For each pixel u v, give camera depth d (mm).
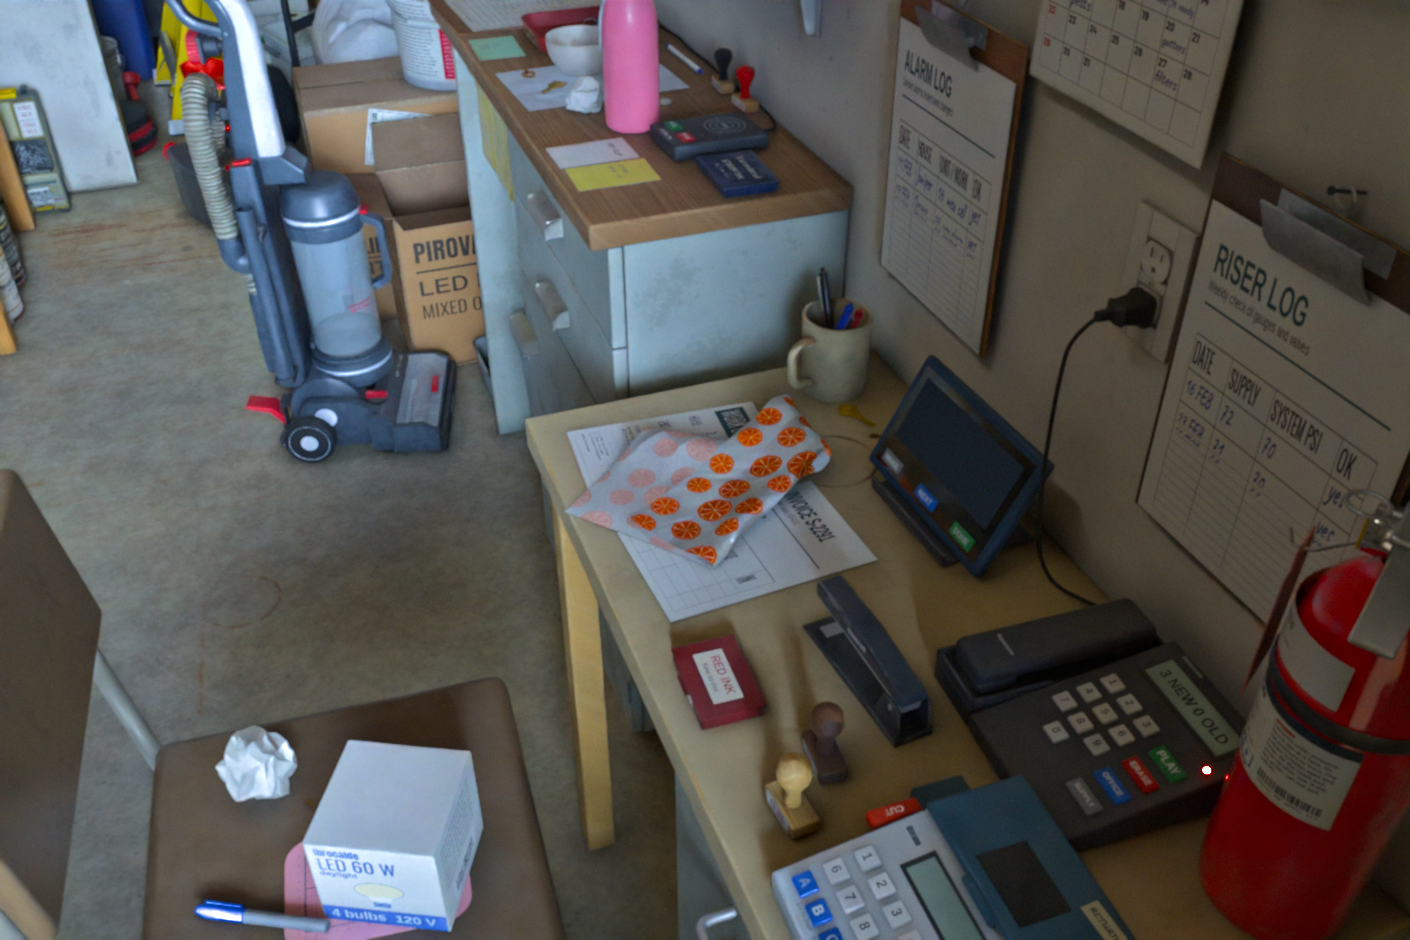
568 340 1718
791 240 1486
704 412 1394
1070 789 929
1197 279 921
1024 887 832
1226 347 907
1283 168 843
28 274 3263
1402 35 733
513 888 1227
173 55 3886
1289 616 760
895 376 1461
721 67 1708
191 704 2026
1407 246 762
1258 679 977
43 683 1063
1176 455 990
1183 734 957
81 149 3621
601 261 1443
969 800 891
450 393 2704
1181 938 860
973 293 1233
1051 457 1193
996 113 1124
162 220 3535
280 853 1259
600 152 1547
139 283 3222
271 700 2035
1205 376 936
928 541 1190
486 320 2493
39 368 2877
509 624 2185
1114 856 916
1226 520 950
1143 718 970
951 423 1209
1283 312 846
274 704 2028
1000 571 1177
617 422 1380
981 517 1155
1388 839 791
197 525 2406
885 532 1224
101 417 2711
